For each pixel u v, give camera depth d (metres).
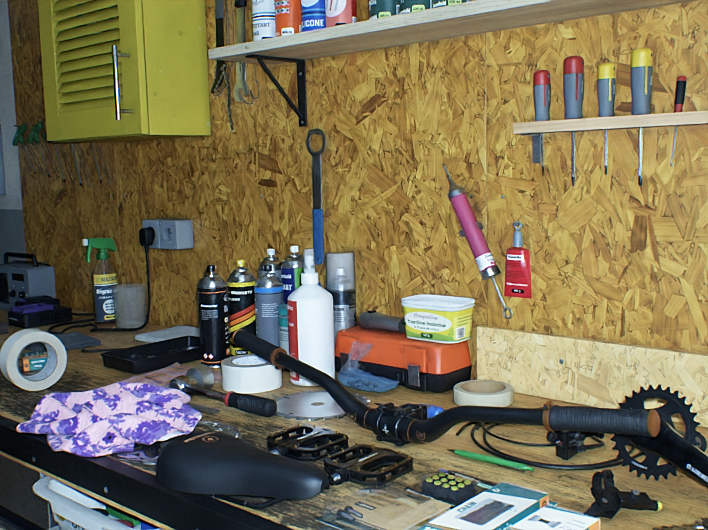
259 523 1.009
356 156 1.783
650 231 1.369
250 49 1.707
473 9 1.343
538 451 1.237
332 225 1.852
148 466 1.219
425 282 1.693
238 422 1.420
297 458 1.214
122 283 2.449
